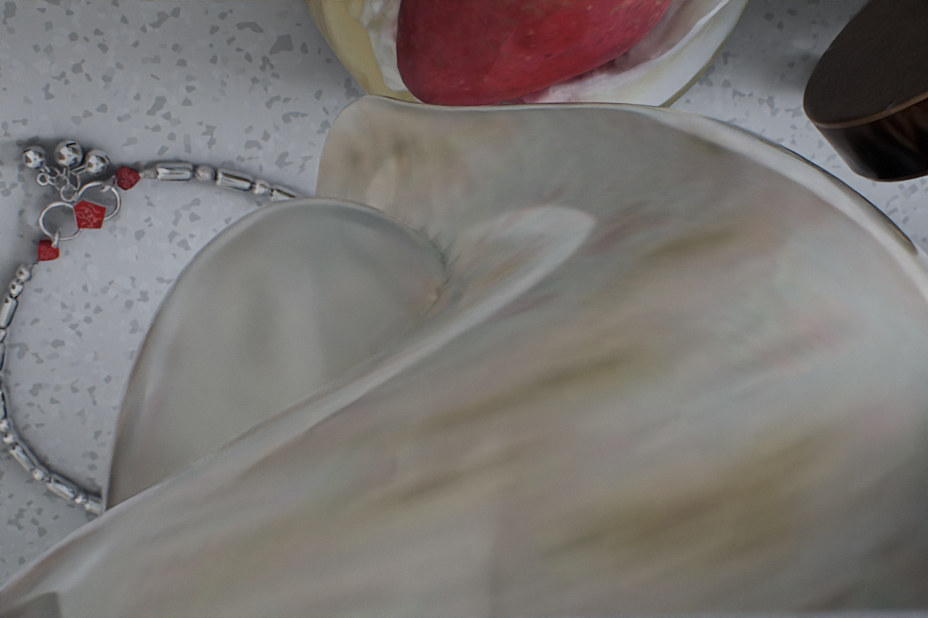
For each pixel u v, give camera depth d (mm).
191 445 108
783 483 90
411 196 124
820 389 94
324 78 314
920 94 265
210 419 107
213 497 92
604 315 96
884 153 278
